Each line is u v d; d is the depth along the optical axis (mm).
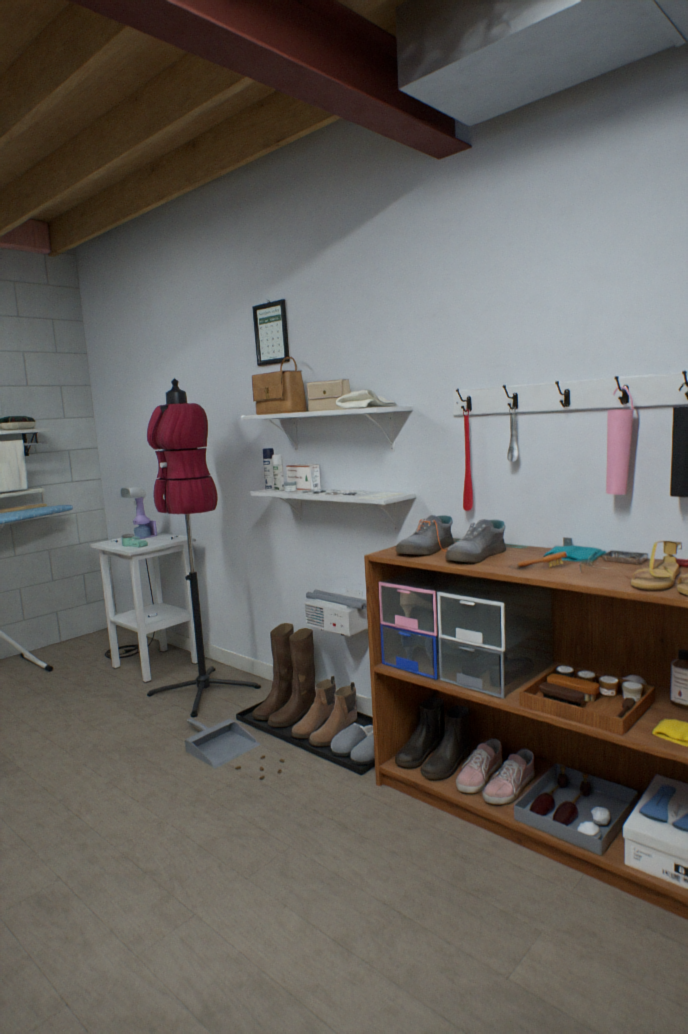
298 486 2886
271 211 2846
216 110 2612
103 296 3922
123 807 2307
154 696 3235
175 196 3042
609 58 1647
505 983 1518
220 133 2731
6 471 3667
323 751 2609
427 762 2246
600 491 2046
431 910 1752
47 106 2128
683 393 1827
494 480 2296
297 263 2787
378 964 1590
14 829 2216
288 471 2916
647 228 1841
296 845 2049
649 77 1780
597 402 1994
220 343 3227
